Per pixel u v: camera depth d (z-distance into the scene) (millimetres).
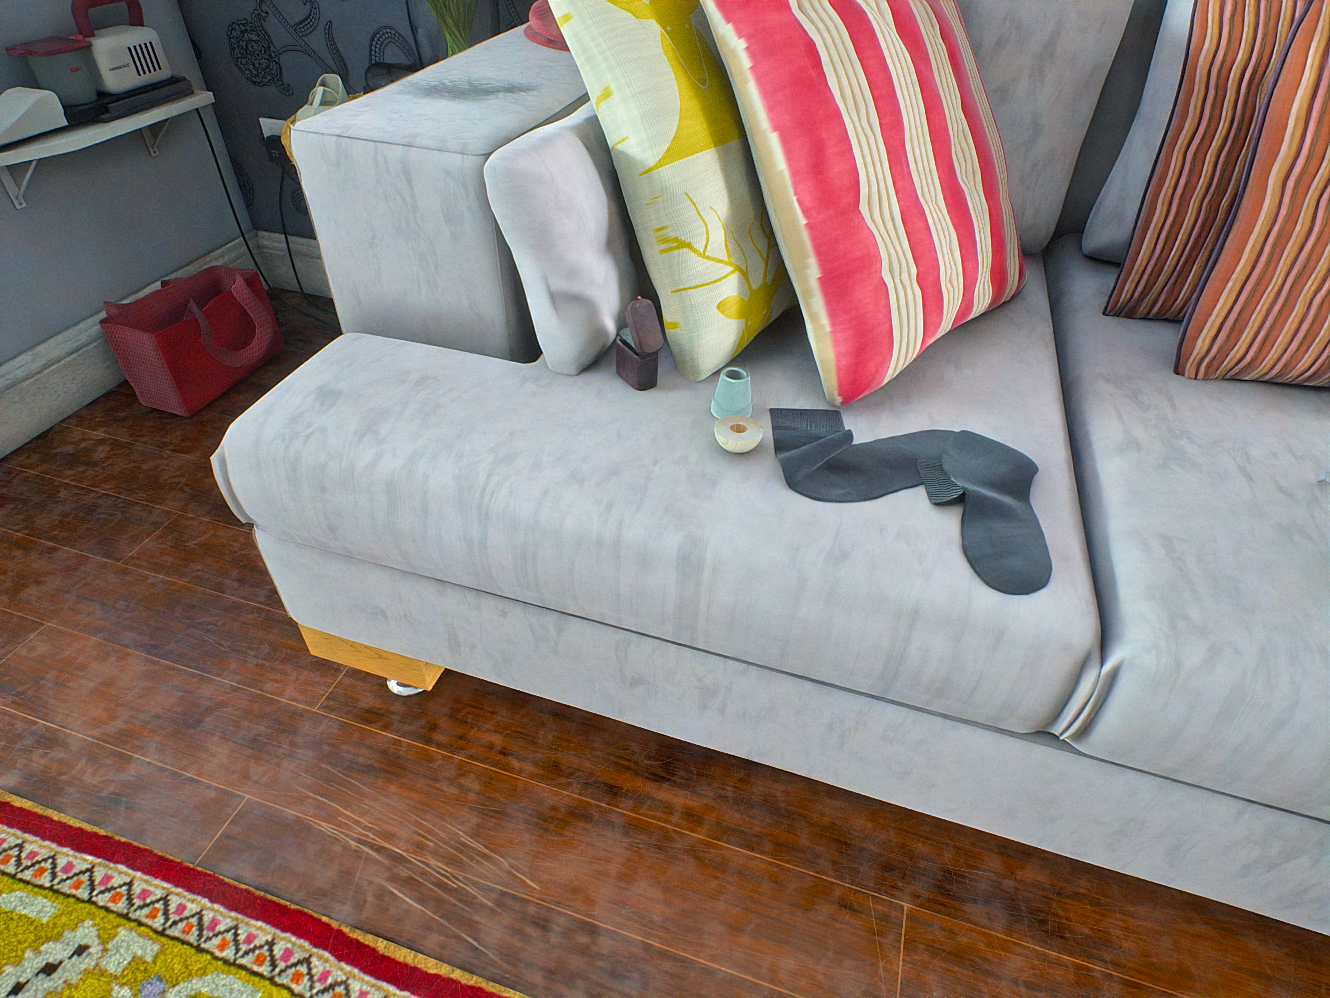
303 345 1716
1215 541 618
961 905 861
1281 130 706
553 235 706
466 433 694
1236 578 584
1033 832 723
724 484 652
